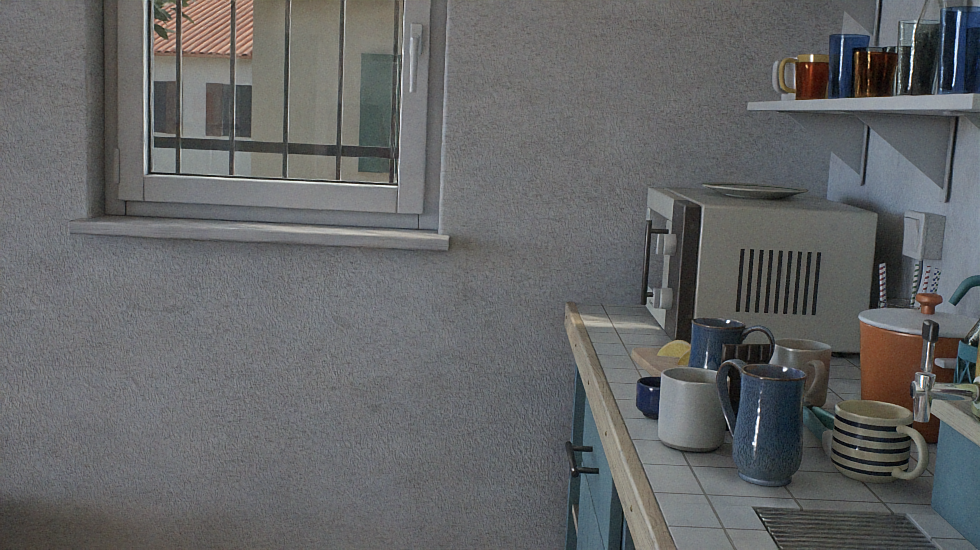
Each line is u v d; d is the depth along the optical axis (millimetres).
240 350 2519
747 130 2445
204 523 2581
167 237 2421
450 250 2484
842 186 2360
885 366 1469
